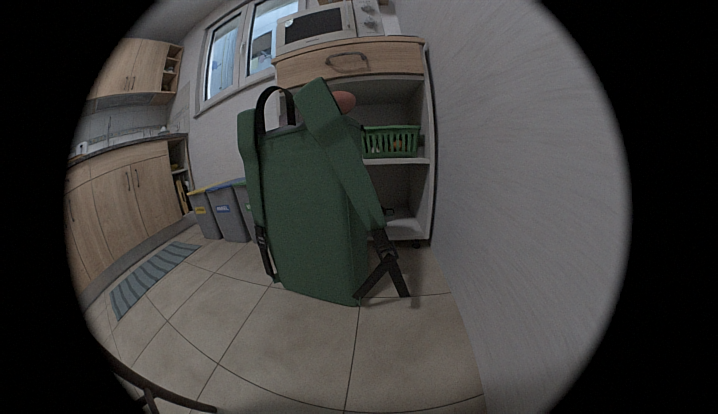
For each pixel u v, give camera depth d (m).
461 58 0.235
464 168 0.369
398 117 0.802
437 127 0.511
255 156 0.330
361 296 0.389
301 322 0.396
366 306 0.442
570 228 0.075
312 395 0.202
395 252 0.306
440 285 0.470
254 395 0.176
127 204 0.476
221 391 0.155
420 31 0.373
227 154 1.040
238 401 0.148
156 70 0.447
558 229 0.096
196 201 0.798
